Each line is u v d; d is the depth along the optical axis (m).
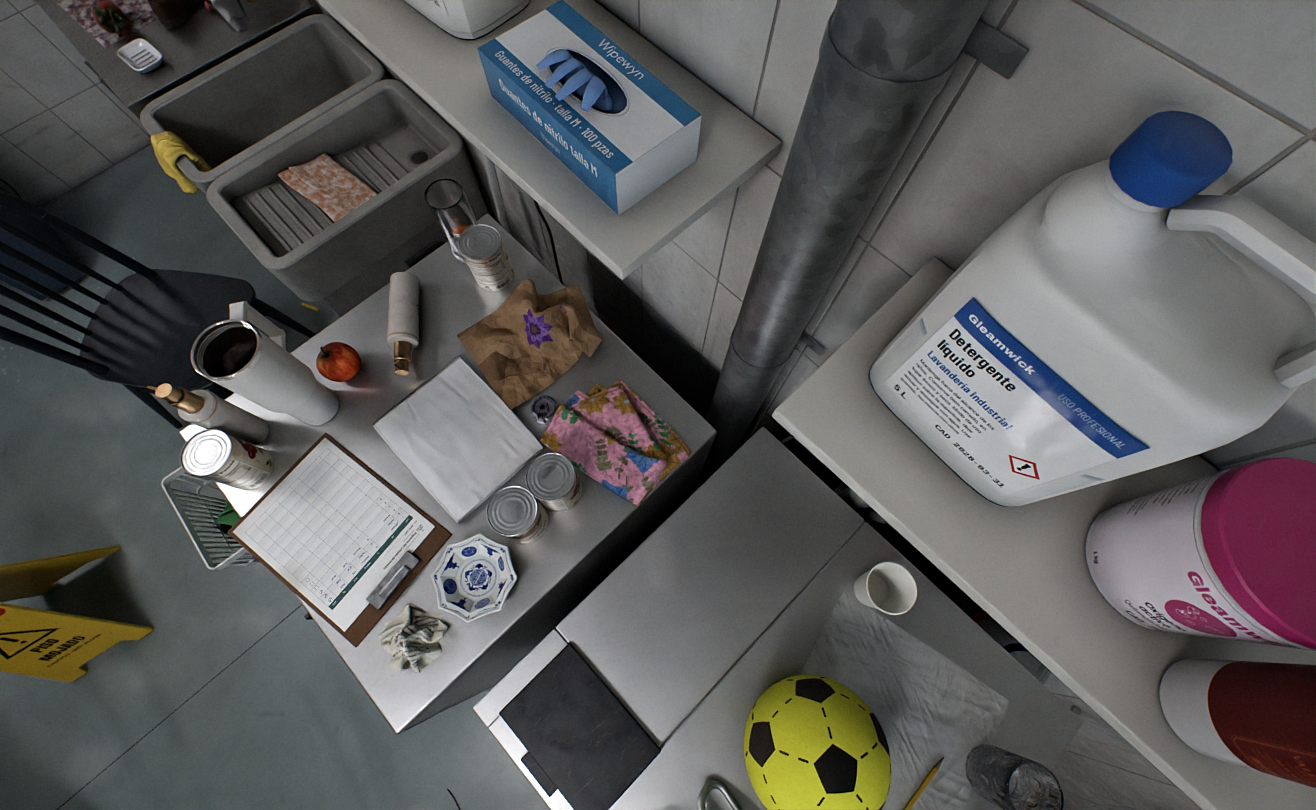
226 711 1.821
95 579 1.954
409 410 1.043
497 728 0.879
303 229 1.447
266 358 0.837
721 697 0.897
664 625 0.933
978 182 0.514
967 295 0.387
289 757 1.779
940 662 0.917
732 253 0.901
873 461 0.525
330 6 0.723
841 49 0.407
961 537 0.502
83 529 2.011
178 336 1.777
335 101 1.524
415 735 1.803
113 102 2.410
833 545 0.980
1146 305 0.322
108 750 1.780
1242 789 0.438
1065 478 0.419
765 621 0.936
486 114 0.664
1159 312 0.321
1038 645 0.472
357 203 1.491
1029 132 0.453
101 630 1.772
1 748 1.778
